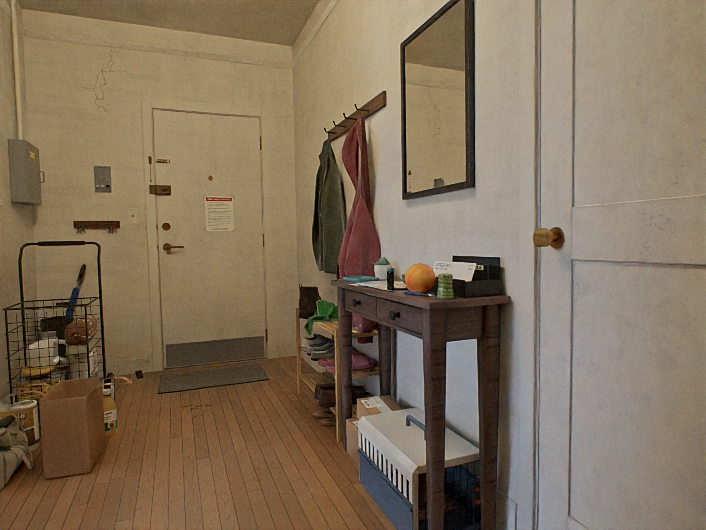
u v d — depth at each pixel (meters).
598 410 1.147
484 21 1.487
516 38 1.354
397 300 1.483
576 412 1.212
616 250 1.074
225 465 2.001
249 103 3.687
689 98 0.915
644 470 1.037
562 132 1.209
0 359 2.491
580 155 1.168
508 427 1.456
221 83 3.599
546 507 1.314
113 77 3.317
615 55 1.064
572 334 1.215
